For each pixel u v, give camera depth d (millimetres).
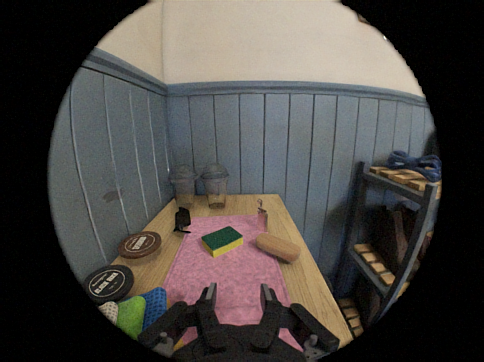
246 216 532
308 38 584
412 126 658
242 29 576
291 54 600
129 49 397
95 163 308
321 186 725
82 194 274
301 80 624
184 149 682
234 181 717
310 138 674
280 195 735
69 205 243
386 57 592
